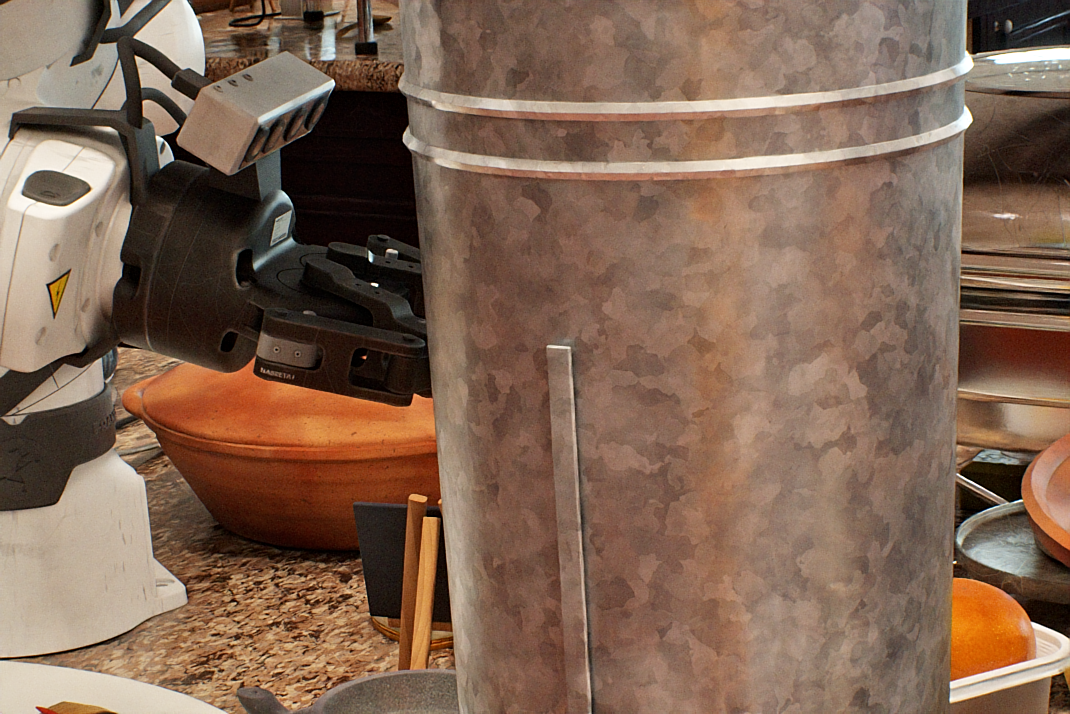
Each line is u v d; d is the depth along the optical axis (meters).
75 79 1.081
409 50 0.846
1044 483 0.884
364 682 1.248
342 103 4.270
